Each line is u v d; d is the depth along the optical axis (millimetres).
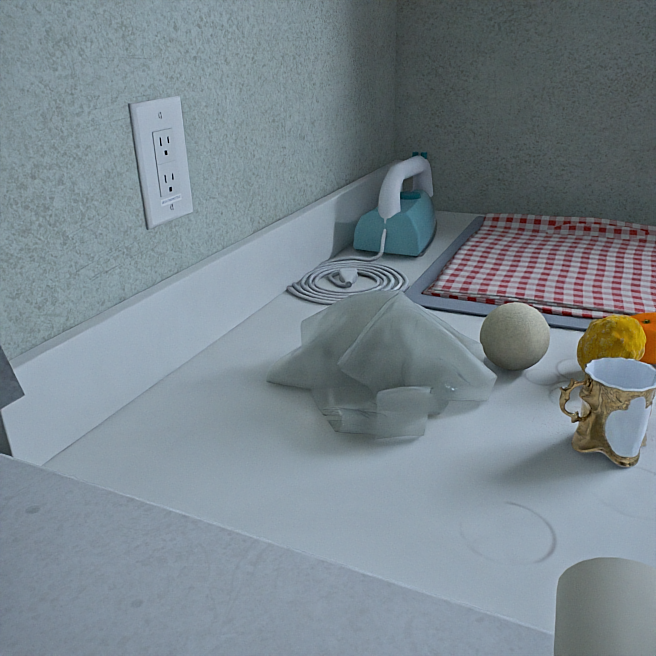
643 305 841
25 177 542
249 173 857
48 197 566
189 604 352
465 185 1320
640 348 655
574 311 839
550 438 596
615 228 1123
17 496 440
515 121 1232
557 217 1172
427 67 1262
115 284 659
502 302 873
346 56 1074
